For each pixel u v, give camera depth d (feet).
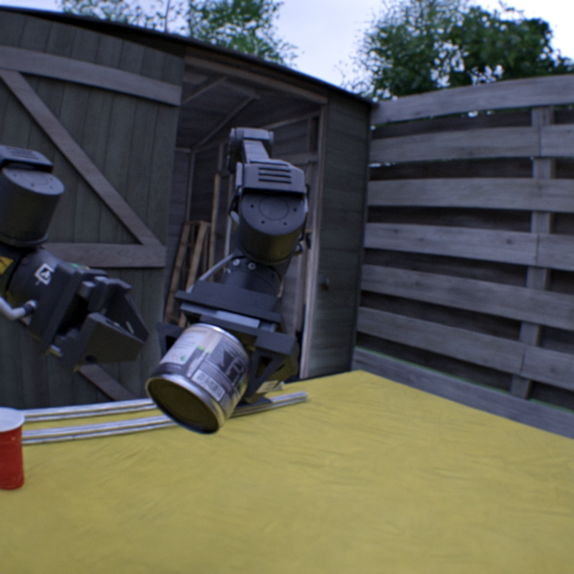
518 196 5.888
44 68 4.303
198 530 1.671
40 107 4.402
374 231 8.465
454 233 6.941
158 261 6.080
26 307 0.940
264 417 3.045
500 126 6.383
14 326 4.653
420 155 7.451
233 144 2.692
